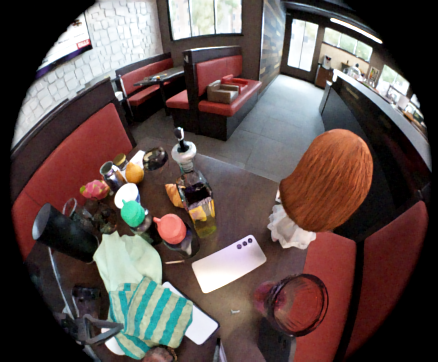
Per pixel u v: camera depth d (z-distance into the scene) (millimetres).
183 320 202
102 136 648
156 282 262
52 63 605
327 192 129
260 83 2142
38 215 160
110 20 990
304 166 159
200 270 295
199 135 1879
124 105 2088
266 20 1468
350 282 411
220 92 1375
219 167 497
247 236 344
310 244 572
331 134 130
